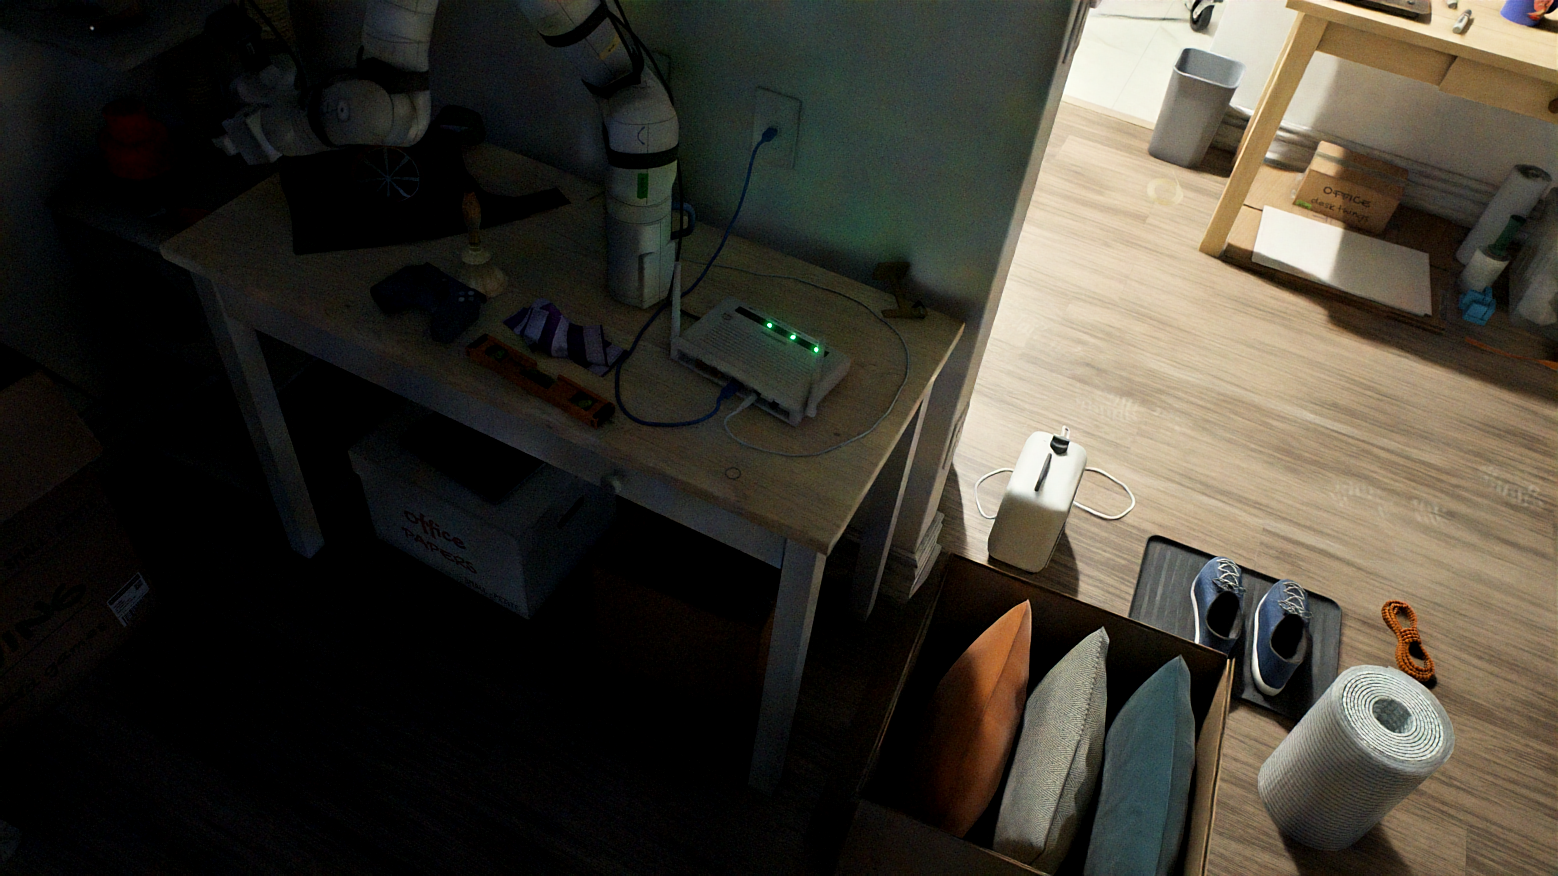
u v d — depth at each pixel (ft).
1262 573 7.640
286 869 5.684
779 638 5.123
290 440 6.403
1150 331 9.485
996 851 5.130
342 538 7.165
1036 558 7.299
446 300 5.009
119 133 5.854
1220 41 11.220
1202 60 11.256
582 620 6.907
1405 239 10.753
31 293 6.443
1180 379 9.081
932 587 5.725
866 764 4.934
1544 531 8.265
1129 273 10.049
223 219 5.469
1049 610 5.824
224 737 6.147
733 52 5.207
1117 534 7.831
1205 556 7.733
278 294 5.122
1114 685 6.026
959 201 5.167
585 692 6.560
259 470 7.366
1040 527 7.090
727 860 5.939
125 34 5.445
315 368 8.082
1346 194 10.664
